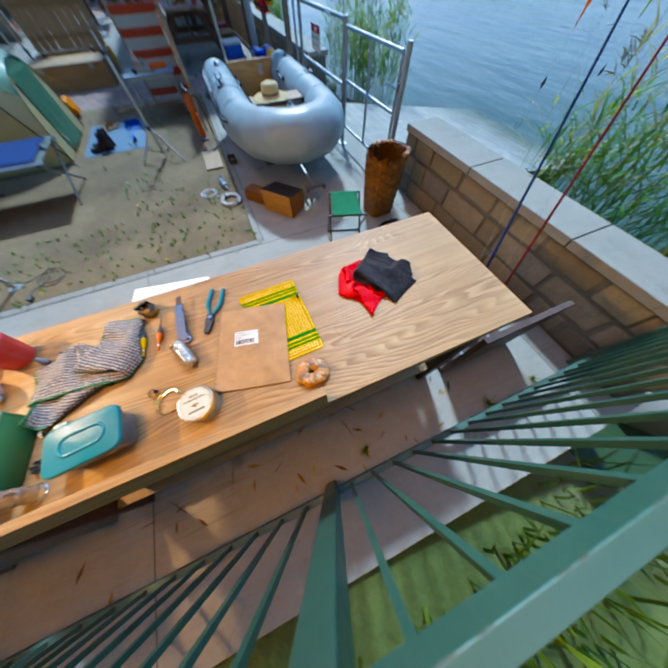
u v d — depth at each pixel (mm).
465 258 821
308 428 1298
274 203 2200
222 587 989
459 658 181
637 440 354
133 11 3082
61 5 4104
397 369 619
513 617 192
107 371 602
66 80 4010
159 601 680
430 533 1066
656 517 222
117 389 604
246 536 950
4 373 631
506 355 1498
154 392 586
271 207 2263
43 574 1017
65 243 2111
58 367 598
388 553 1034
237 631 926
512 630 188
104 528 1093
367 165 1904
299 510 990
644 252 1177
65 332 693
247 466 1210
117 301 1768
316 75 3430
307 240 2081
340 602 298
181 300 747
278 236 2114
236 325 690
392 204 2178
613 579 202
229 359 637
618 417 460
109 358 596
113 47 5756
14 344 607
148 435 547
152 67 3214
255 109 1816
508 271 1656
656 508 226
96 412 508
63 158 2776
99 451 470
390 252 842
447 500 1126
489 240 1710
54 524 465
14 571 1024
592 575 203
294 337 670
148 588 879
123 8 3039
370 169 1877
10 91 2361
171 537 1073
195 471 1012
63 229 2212
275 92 2155
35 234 2182
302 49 3109
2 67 2335
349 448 1245
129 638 921
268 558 1032
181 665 339
